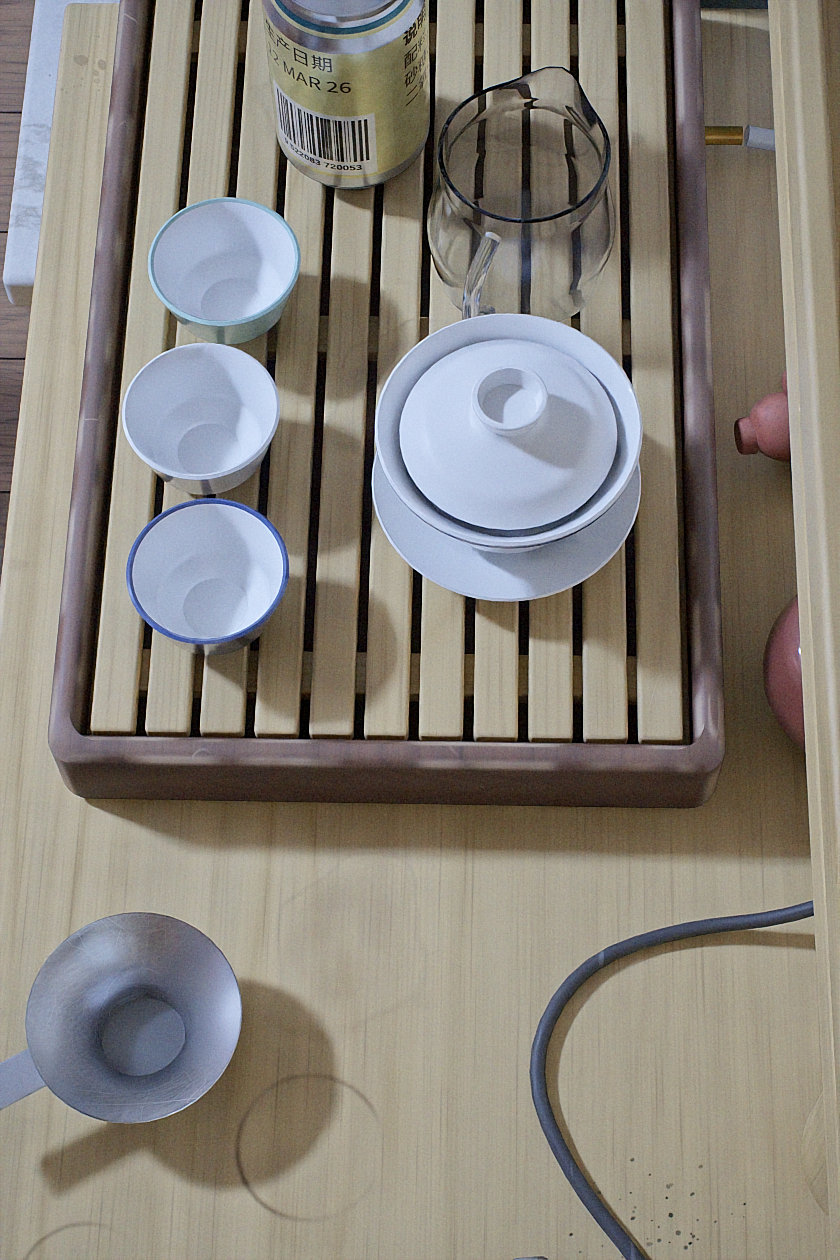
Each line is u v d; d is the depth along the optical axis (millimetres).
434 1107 883
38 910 918
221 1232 864
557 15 1049
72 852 928
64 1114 884
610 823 930
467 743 898
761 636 964
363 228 1002
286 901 918
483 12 1087
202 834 931
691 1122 879
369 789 915
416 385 900
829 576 487
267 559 910
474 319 908
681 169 1011
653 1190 868
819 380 508
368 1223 865
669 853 925
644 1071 888
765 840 926
